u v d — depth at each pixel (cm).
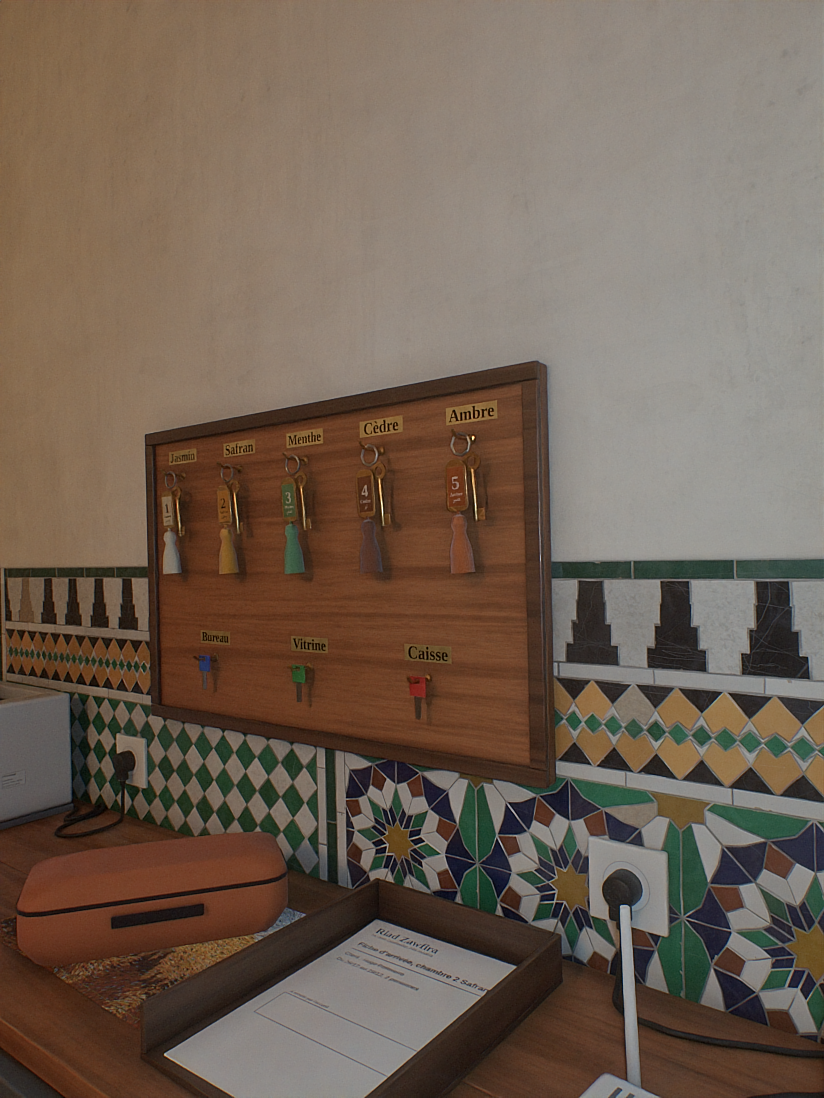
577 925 84.4
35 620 155.2
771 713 72.1
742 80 73.0
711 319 75.1
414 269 96.7
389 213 99.0
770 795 72.2
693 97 75.8
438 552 93.0
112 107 136.4
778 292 71.4
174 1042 71.3
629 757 80.5
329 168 105.2
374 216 100.5
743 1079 65.5
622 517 80.8
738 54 73.2
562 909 85.4
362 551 95.5
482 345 90.9
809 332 69.9
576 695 84.0
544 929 81.8
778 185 71.2
